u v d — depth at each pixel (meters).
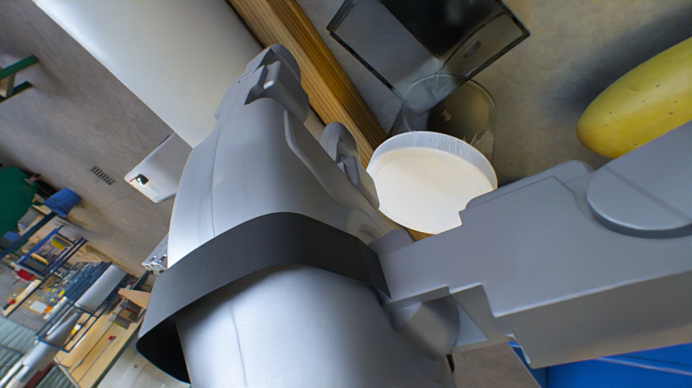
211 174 0.070
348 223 0.066
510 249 0.052
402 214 0.252
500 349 2.733
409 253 0.063
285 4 0.248
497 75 0.245
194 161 0.081
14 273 10.776
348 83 0.293
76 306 6.384
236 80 0.137
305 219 0.055
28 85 2.314
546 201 0.054
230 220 0.059
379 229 0.089
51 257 11.068
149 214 3.543
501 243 0.054
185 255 0.056
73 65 1.950
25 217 4.815
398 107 0.300
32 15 1.740
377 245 0.073
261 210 0.058
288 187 0.062
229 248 0.051
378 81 0.287
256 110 0.081
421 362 0.061
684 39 0.190
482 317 0.059
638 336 0.051
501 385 3.425
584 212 0.053
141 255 5.308
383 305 0.059
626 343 0.053
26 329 11.338
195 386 0.052
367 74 0.286
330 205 0.070
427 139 0.199
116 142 2.519
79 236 6.151
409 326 0.058
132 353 8.967
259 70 0.122
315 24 0.269
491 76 0.247
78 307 6.404
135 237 4.556
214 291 0.054
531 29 0.214
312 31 0.267
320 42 0.272
